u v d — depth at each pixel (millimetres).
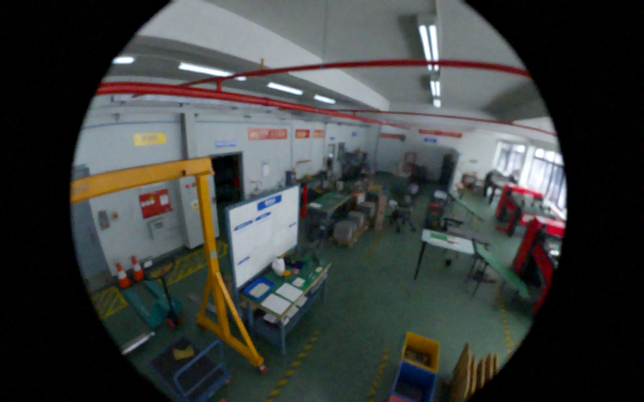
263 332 2817
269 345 2821
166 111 3685
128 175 1381
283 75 2202
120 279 3386
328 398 2206
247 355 2397
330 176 9667
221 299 2389
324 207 5689
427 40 1576
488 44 1452
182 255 4603
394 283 4209
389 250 5387
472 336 2990
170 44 1202
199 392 1968
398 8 1232
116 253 3553
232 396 2124
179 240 4722
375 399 2197
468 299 3782
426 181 13393
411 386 2149
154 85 1396
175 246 4658
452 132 12353
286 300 2622
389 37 1727
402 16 1332
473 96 3678
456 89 3360
